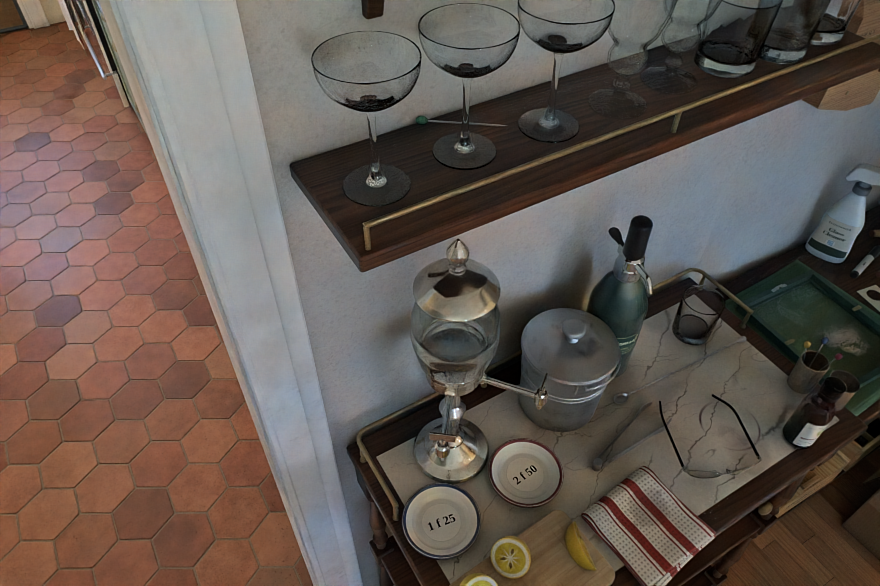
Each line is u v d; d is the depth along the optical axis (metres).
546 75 0.820
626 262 1.030
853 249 1.595
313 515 1.201
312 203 0.676
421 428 1.132
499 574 0.947
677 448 1.107
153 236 2.753
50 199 2.918
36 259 2.655
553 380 1.011
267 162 0.667
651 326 1.291
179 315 2.452
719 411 1.157
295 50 0.628
